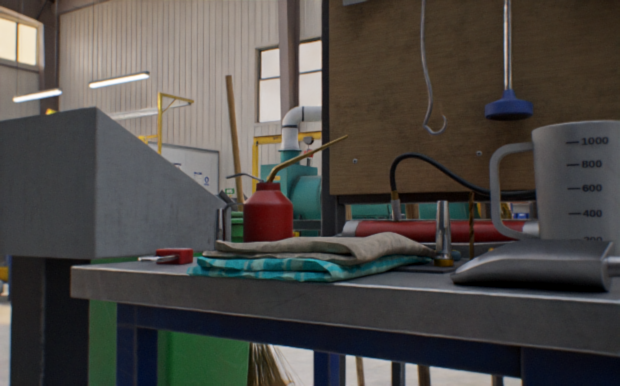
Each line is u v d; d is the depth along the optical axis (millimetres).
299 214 7490
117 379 810
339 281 583
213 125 16726
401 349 591
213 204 1132
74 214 940
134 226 975
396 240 667
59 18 20600
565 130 639
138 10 18531
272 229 948
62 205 957
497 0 1071
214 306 649
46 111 20253
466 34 1100
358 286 556
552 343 464
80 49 19990
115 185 946
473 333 497
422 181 1136
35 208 996
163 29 17915
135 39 18560
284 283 601
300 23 15265
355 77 1221
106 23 19300
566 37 1007
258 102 16043
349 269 594
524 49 1043
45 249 977
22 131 1023
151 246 1004
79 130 941
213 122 16729
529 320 474
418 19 1152
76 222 937
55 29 20516
